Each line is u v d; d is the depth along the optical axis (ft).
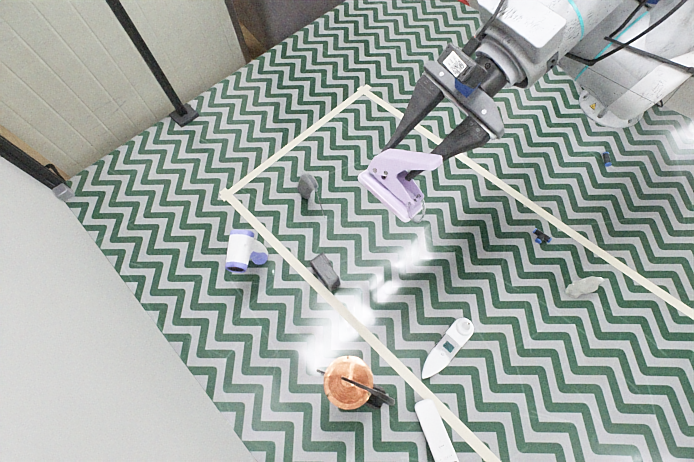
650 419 2.150
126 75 4.843
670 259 2.574
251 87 3.452
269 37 5.348
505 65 1.394
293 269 2.632
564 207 2.783
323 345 2.392
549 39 1.220
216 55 5.587
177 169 3.057
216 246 2.731
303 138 3.156
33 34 3.935
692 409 2.168
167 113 5.637
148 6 4.505
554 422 2.154
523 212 2.775
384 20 3.826
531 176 2.915
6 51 3.878
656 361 2.285
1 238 1.624
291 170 3.013
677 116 3.134
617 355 2.306
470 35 3.681
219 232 2.782
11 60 3.950
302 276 2.605
